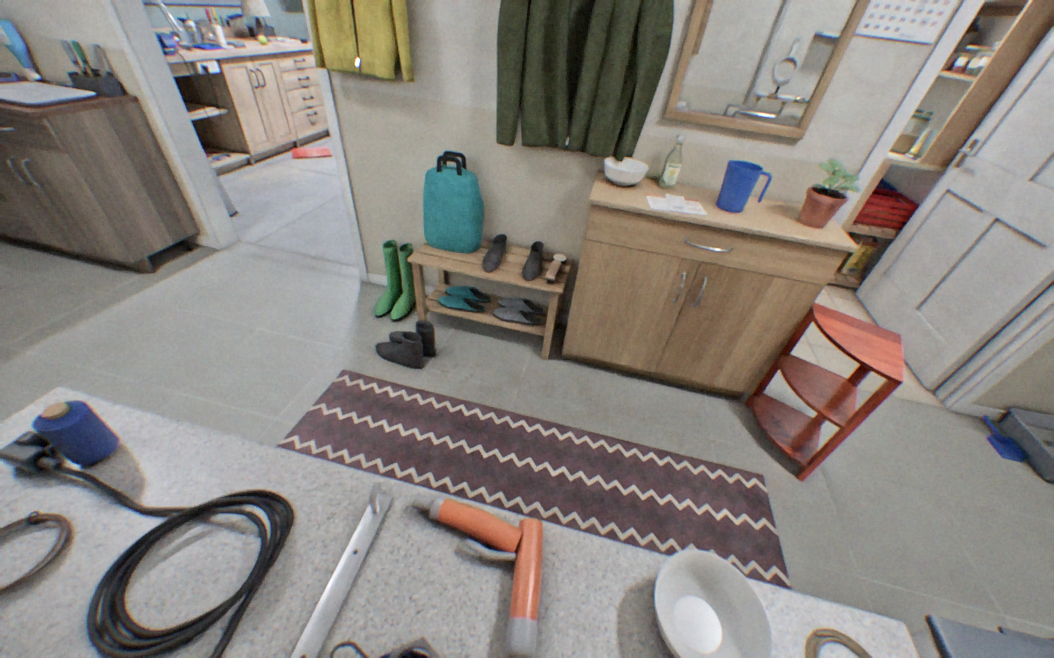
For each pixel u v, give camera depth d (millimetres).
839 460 1750
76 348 1809
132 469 520
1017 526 1587
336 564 459
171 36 2720
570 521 1419
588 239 1585
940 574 1410
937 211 2367
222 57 3135
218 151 3591
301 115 4059
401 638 413
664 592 456
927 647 575
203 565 445
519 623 407
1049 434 1947
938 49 1273
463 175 1729
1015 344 1815
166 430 567
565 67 1437
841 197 1432
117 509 481
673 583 465
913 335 2323
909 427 1945
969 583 1396
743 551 1398
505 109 1584
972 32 2385
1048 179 1802
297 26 4505
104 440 510
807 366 1677
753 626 426
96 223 2042
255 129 3596
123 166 2037
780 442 1679
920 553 1462
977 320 1967
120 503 486
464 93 1677
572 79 1540
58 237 2178
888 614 1294
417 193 2007
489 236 2063
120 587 417
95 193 1950
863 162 1510
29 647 380
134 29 1862
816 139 1499
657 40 1412
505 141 1657
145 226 2195
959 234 2188
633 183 1573
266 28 3967
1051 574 1450
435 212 1814
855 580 1366
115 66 1958
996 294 1918
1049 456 1761
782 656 433
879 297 2661
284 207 3086
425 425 1669
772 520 1493
